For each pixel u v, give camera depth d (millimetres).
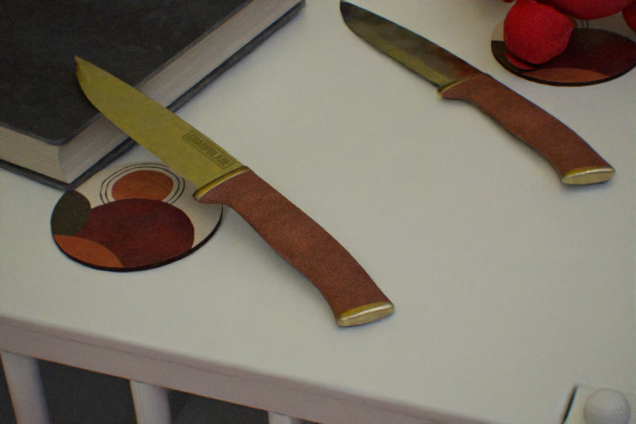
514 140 905
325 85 963
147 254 834
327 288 793
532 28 928
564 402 737
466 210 856
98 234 851
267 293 810
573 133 892
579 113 923
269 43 1005
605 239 829
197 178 849
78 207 871
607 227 837
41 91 907
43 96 903
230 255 836
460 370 757
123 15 970
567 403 739
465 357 764
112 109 885
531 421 727
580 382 747
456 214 854
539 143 885
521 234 837
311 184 883
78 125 875
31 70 927
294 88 962
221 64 973
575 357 759
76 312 807
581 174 857
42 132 873
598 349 763
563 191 864
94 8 980
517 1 942
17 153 898
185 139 870
